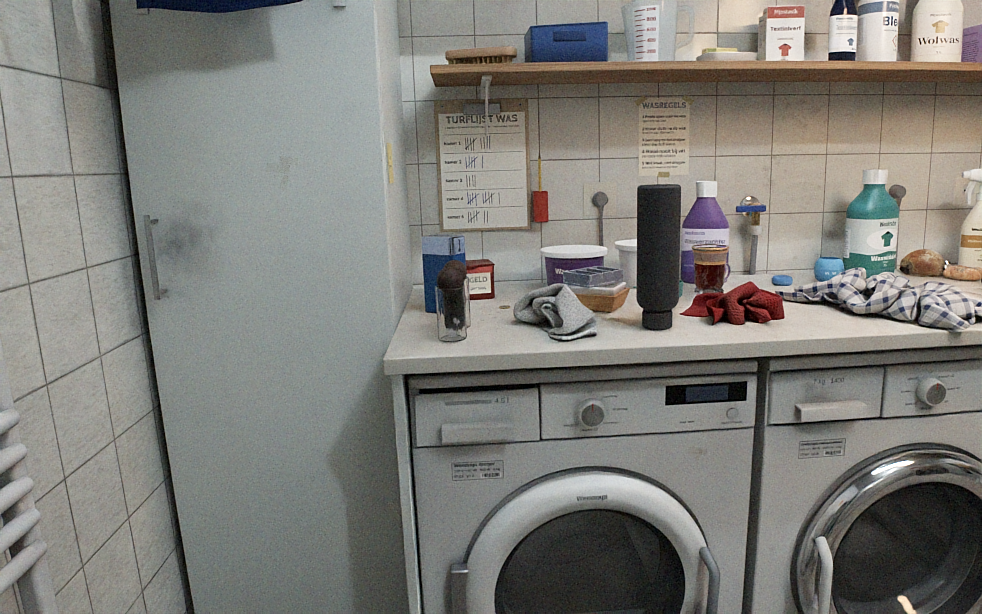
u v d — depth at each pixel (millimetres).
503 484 1136
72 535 970
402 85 1574
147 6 1007
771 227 1701
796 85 1632
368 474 1292
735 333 1106
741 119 1641
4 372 723
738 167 1665
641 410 1120
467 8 1548
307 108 1149
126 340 1164
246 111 1143
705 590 1154
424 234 1648
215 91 1133
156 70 1119
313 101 1147
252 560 1314
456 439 1082
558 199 1652
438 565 1159
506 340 1107
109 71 1132
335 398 1257
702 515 1173
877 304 1161
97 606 1021
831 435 1158
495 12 1554
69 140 1008
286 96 1142
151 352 1256
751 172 1669
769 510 1180
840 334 1077
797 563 1193
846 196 1698
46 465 919
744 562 1199
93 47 1081
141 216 1167
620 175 1650
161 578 1243
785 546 1198
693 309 1279
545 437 1119
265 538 1306
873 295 1172
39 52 934
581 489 1100
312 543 1314
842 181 1689
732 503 1172
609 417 1119
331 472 1286
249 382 1240
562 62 1367
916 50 1529
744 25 1595
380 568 1335
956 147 1690
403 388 1061
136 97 1126
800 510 1185
